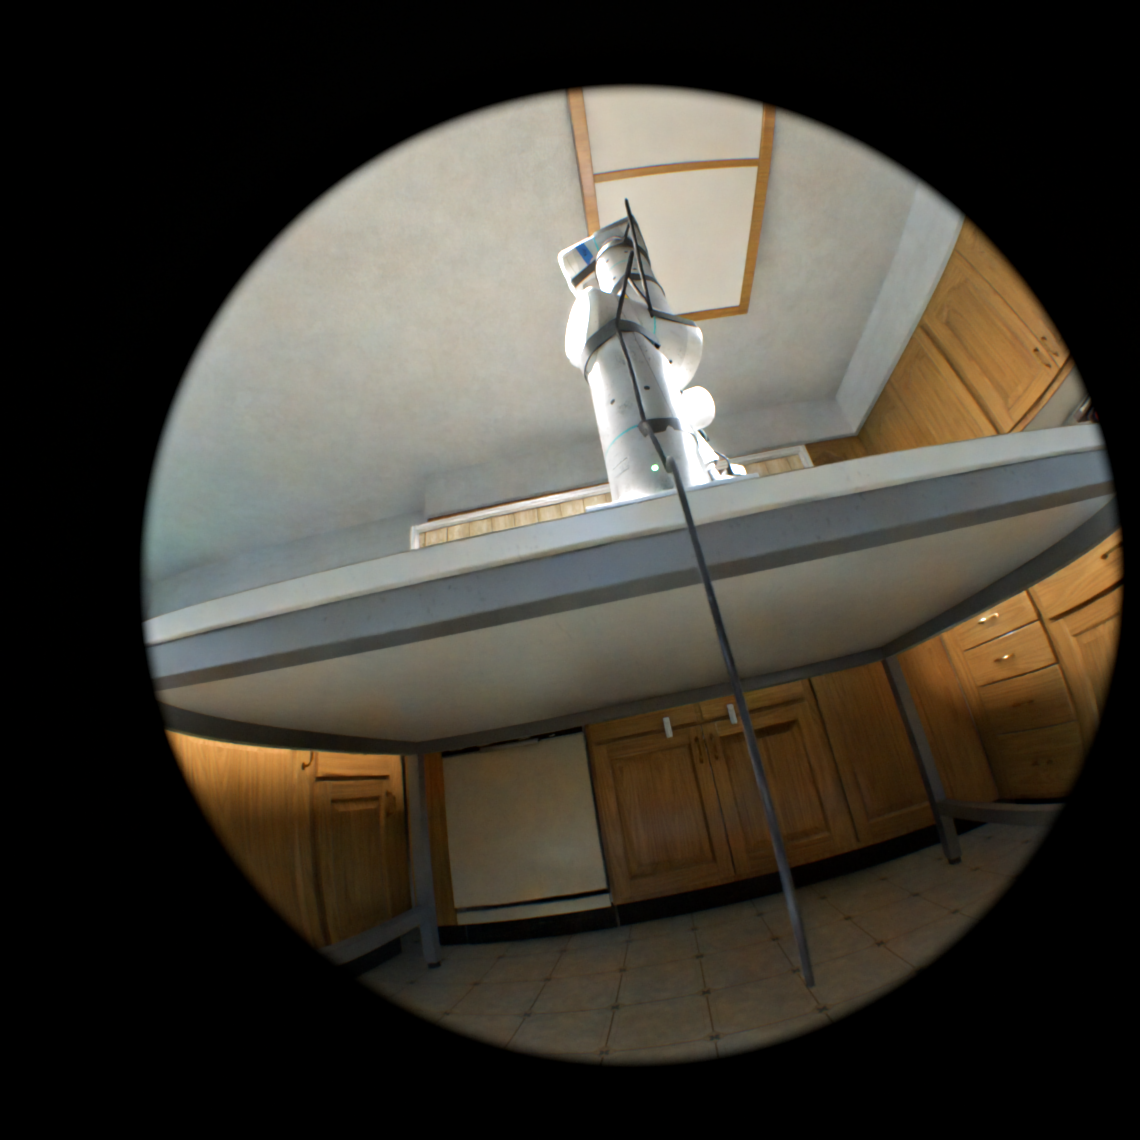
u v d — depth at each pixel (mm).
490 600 400
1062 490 396
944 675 1677
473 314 1745
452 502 2504
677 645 868
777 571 578
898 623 1163
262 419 1931
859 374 2320
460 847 1531
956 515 400
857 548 429
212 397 1712
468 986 1084
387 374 1910
